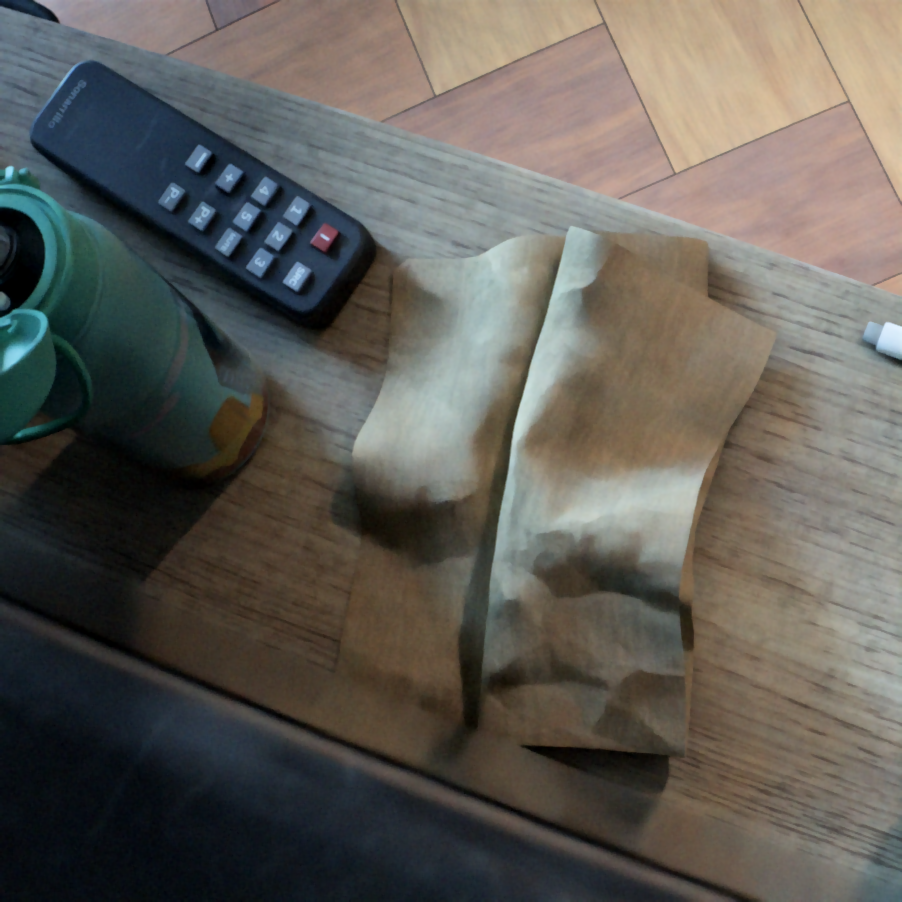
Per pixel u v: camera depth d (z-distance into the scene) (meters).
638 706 0.672
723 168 1.273
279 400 0.712
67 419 0.534
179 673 0.084
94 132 0.709
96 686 0.073
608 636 0.666
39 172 0.728
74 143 0.708
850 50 1.288
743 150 1.275
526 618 0.663
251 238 0.702
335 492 0.706
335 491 0.706
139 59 0.736
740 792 0.688
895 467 0.708
